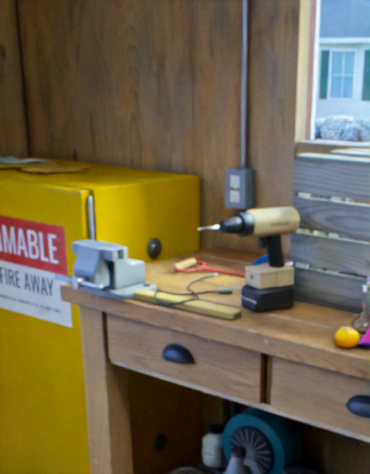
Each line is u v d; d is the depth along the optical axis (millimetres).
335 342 1570
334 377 1588
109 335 1954
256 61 2172
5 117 2715
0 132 2712
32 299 2288
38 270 2231
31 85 2725
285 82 2139
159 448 2549
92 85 2558
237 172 2258
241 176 2255
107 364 2006
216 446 2428
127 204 2169
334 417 1619
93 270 1781
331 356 1527
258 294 1730
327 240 1762
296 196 1780
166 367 1869
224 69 2242
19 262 2271
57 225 2124
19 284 2302
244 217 1661
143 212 2231
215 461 2448
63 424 2386
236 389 1757
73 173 2367
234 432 2326
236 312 1694
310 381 1627
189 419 2664
